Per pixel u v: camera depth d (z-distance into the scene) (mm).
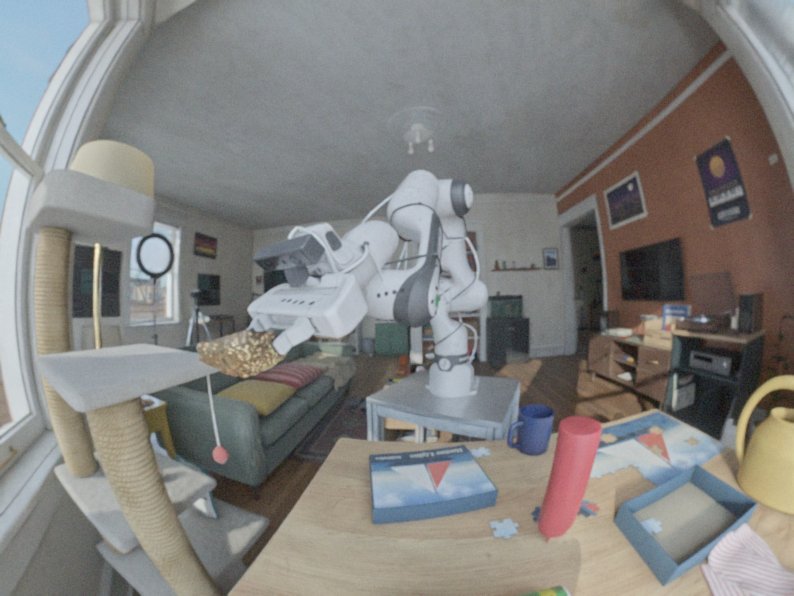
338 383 2199
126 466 193
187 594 162
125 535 174
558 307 3798
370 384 3162
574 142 2322
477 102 1944
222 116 1933
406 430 1723
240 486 1140
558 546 198
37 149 332
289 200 4275
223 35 1094
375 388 3009
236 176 3176
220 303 4750
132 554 238
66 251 321
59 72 326
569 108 1792
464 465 416
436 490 353
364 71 1630
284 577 193
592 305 5732
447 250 799
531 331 3861
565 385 2442
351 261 390
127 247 2755
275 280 5769
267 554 230
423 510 320
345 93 1871
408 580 200
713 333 828
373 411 810
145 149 2093
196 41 1067
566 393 2227
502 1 922
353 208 4891
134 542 175
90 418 181
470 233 4244
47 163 395
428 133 2250
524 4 901
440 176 3537
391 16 1138
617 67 1121
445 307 839
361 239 432
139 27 534
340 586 190
